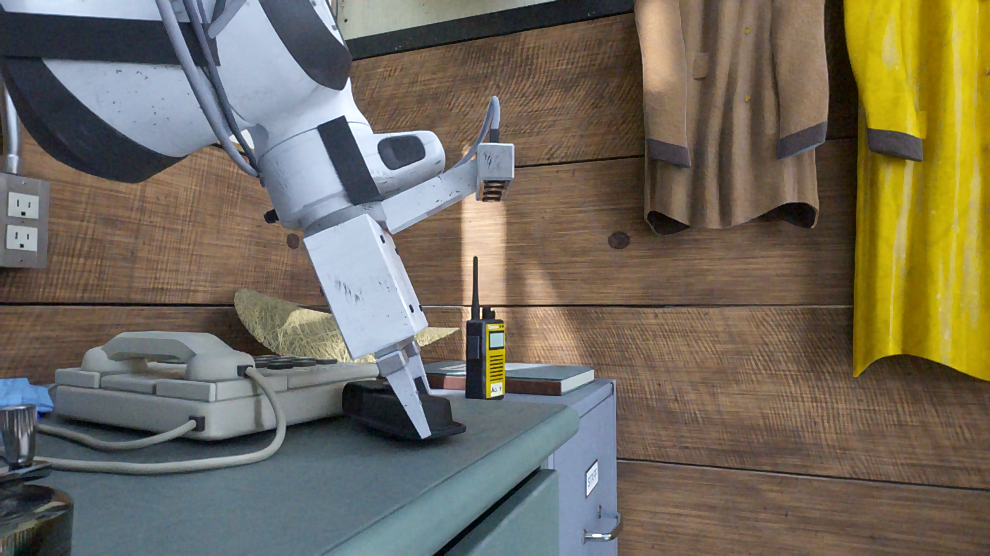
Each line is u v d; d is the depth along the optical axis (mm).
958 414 945
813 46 949
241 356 448
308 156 410
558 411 573
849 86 1024
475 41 1281
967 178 883
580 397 863
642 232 1134
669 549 1086
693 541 1072
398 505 293
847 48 941
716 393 1072
